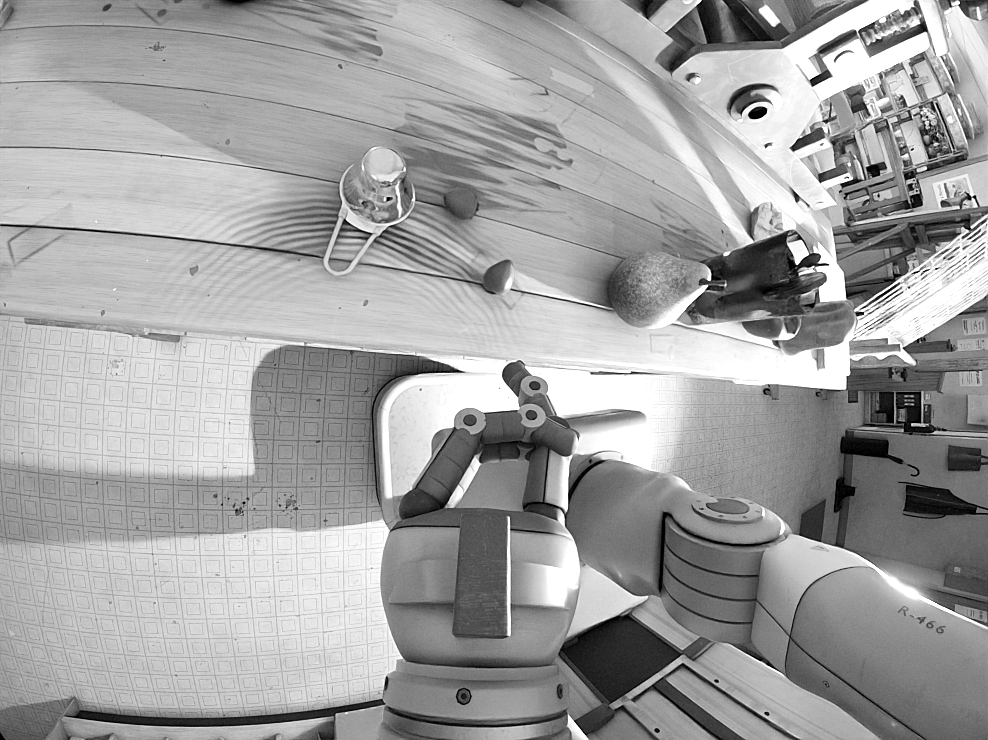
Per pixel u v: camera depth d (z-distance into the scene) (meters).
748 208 0.471
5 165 0.111
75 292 0.141
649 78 0.384
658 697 0.272
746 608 0.198
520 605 0.087
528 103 0.291
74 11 0.119
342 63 0.217
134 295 0.158
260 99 0.192
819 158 3.541
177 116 0.167
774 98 0.343
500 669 0.077
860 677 0.105
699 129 0.426
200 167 0.175
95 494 0.676
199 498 0.812
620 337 0.321
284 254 0.199
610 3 0.284
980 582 1.523
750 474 2.050
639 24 0.304
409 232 0.236
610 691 0.285
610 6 0.288
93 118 0.140
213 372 0.854
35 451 0.598
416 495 0.120
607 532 0.304
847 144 3.997
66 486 0.636
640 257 0.270
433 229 0.244
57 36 0.116
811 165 0.504
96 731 0.479
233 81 0.182
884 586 0.130
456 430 0.142
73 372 0.670
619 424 0.410
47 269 0.132
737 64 0.316
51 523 0.600
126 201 0.155
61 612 0.570
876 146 3.437
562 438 0.144
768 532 0.211
